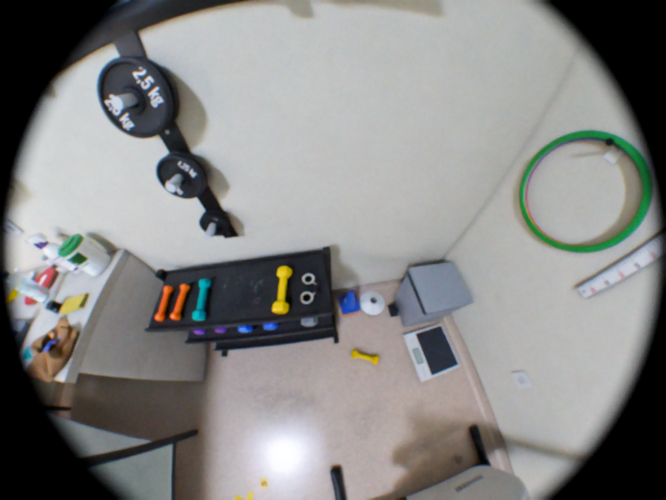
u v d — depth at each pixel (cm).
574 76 27.1
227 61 26.6
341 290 127.5
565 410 37.6
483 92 36.8
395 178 58.3
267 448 72.1
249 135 40.0
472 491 41.7
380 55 30.1
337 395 90.7
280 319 55.6
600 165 29.1
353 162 51.4
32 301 37.0
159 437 67.1
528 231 57.2
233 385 91.7
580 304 38.8
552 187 45.2
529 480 41.1
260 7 20.5
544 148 42.2
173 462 50.8
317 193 58.5
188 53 23.3
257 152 43.9
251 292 62.7
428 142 48.7
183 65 24.7
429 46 28.6
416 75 33.8
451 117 42.7
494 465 58.9
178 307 55.1
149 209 48.7
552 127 39.7
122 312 53.0
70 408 60.9
